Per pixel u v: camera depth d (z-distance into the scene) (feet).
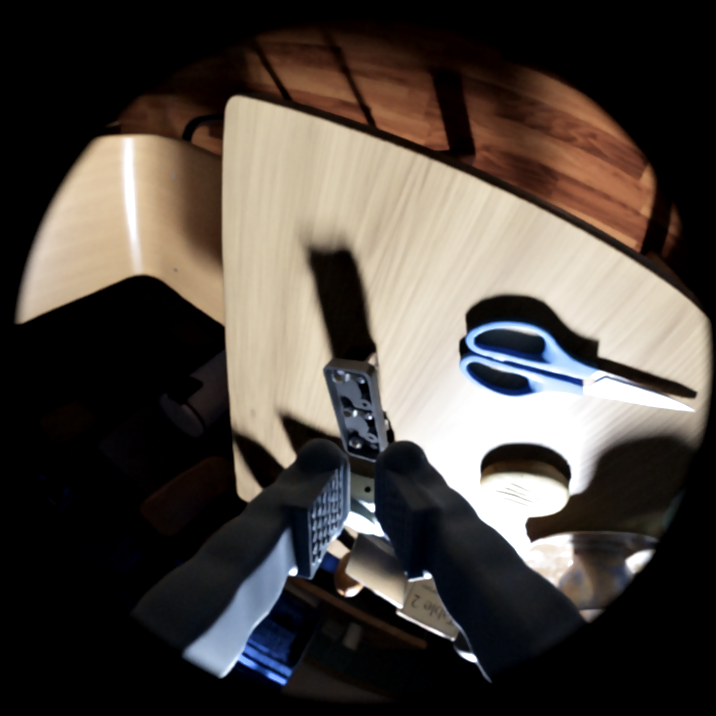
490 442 0.743
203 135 3.113
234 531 0.243
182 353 6.174
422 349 0.666
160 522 4.228
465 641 1.390
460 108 2.136
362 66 2.195
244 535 0.238
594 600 0.629
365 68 2.198
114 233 2.034
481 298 0.546
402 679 4.490
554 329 0.521
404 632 3.051
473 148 2.272
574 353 0.529
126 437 4.985
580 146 1.947
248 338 0.901
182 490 4.333
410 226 0.524
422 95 2.180
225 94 2.736
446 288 0.563
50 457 16.033
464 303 0.565
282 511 0.277
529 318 0.530
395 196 0.504
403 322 0.645
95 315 7.165
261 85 2.568
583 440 0.625
